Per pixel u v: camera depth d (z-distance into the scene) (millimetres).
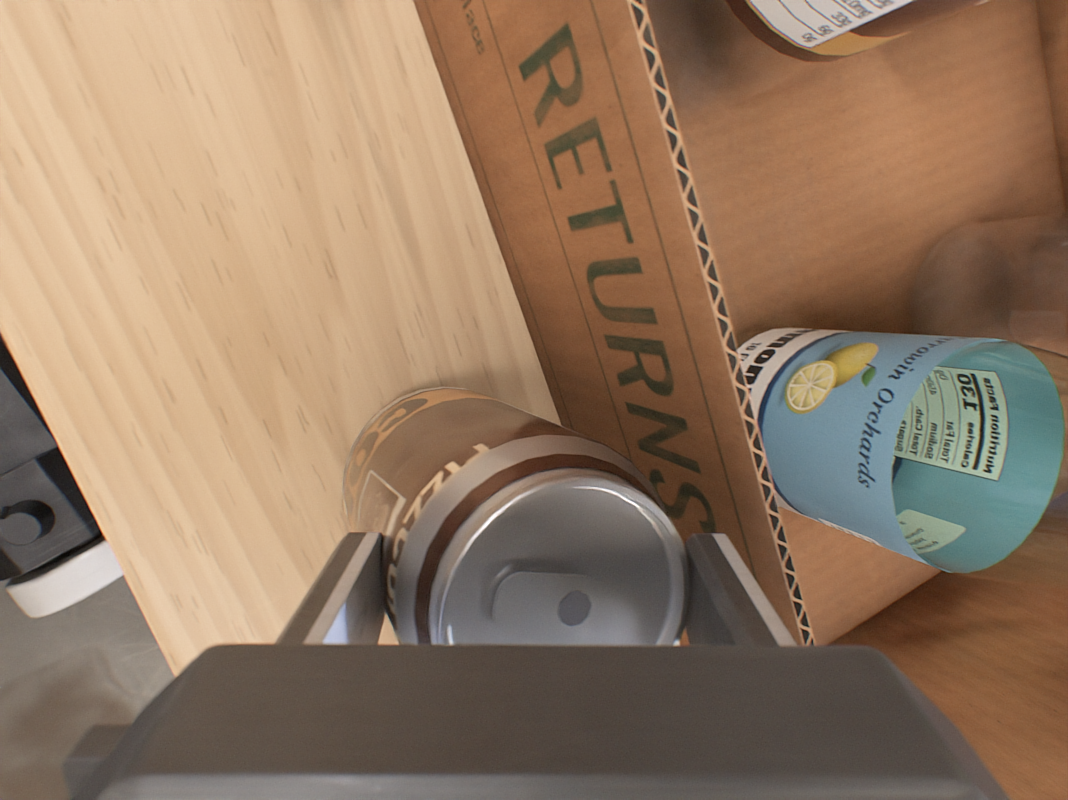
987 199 329
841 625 330
